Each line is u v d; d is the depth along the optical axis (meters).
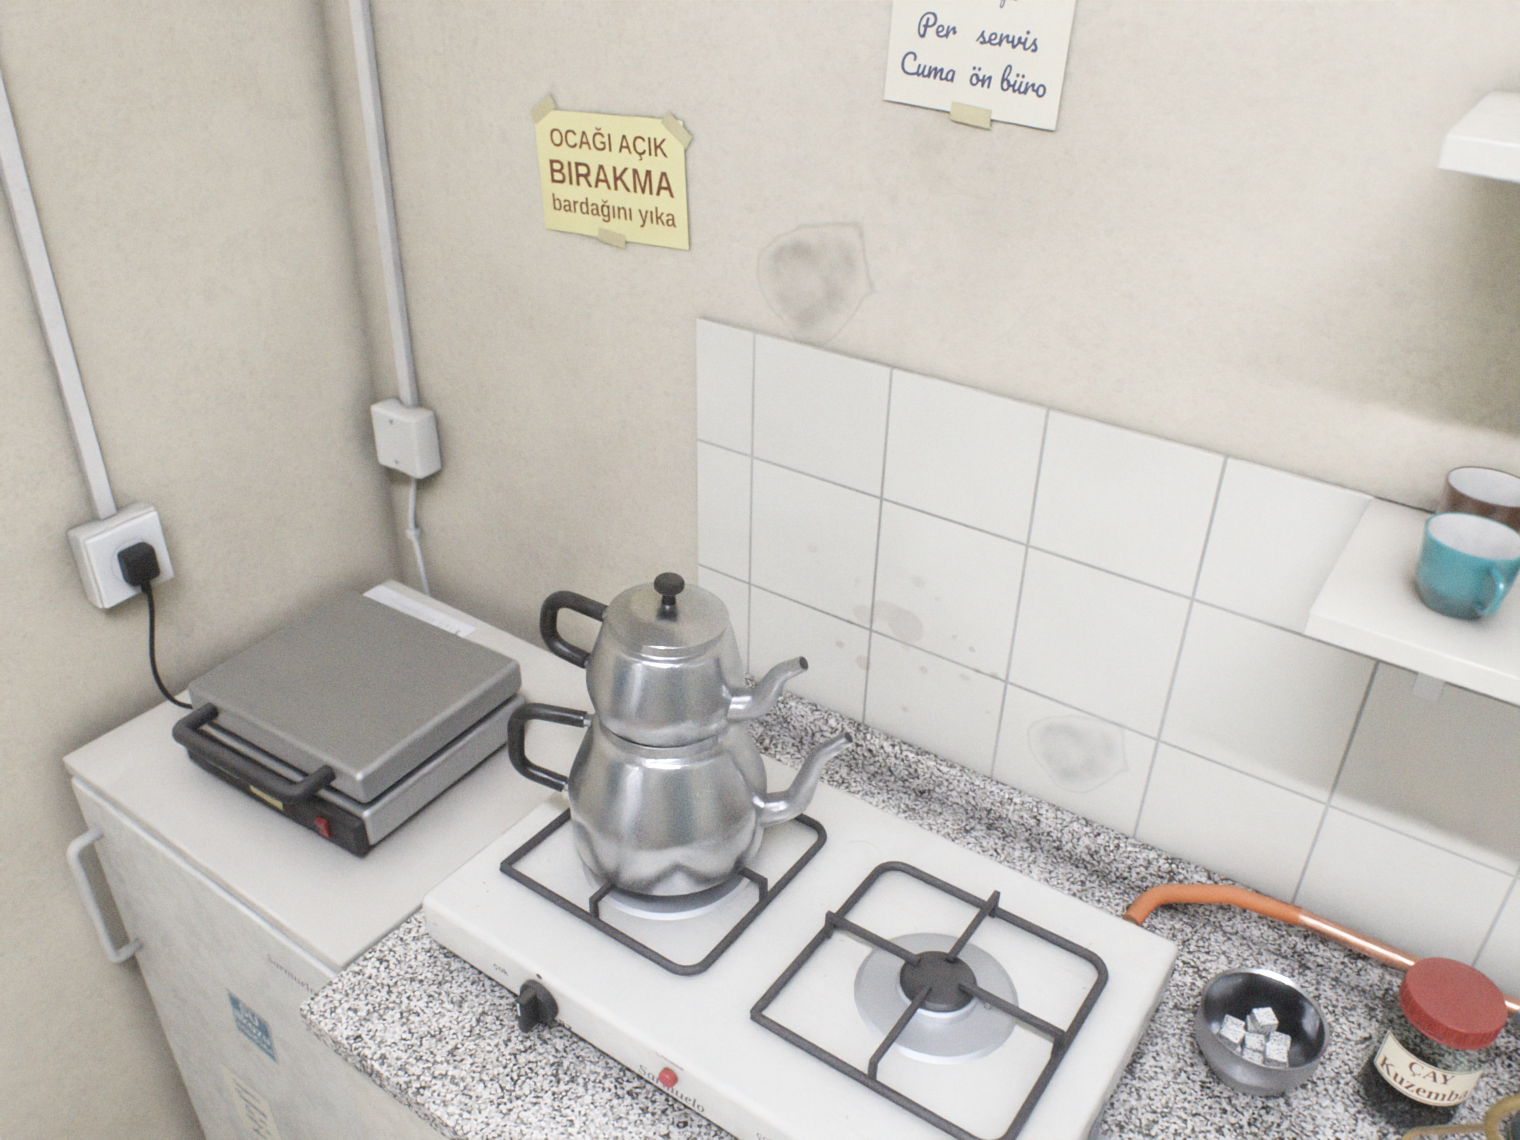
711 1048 0.918
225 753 1.184
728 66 1.061
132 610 1.373
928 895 1.056
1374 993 1.048
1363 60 0.779
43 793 1.348
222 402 1.386
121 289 1.243
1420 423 0.854
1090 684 1.106
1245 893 1.062
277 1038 1.283
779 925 1.025
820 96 1.022
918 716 1.246
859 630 1.243
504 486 1.495
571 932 1.014
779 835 1.118
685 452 1.291
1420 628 0.738
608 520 1.409
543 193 1.249
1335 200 0.825
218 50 1.245
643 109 1.134
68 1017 1.467
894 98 0.981
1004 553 1.101
